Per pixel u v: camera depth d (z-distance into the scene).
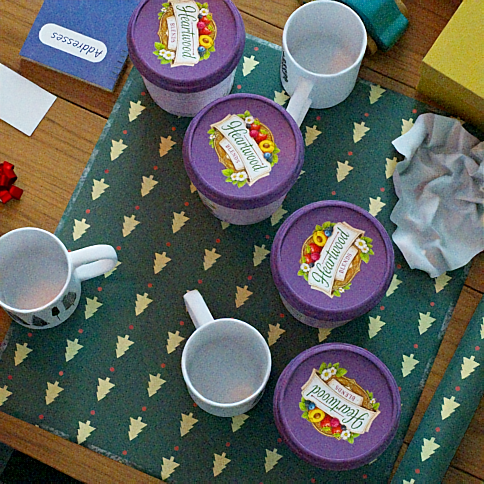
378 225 1.157
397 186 1.268
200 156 1.175
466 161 1.256
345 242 1.155
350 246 1.155
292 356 1.242
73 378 1.235
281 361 1.241
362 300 1.142
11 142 1.294
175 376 1.236
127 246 1.268
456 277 1.262
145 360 1.240
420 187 1.283
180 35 1.204
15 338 1.244
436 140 1.278
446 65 1.230
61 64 1.303
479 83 1.226
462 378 1.197
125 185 1.284
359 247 1.154
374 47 1.296
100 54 1.306
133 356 1.241
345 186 1.285
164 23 1.207
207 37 1.204
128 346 1.243
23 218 1.275
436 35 1.326
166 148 1.294
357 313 1.144
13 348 1.242
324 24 1.280
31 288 1.250
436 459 1.179
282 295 1.153
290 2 1.335
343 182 1.286
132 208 1.278
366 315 1.252
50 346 1.243
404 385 1.235
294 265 1.150
